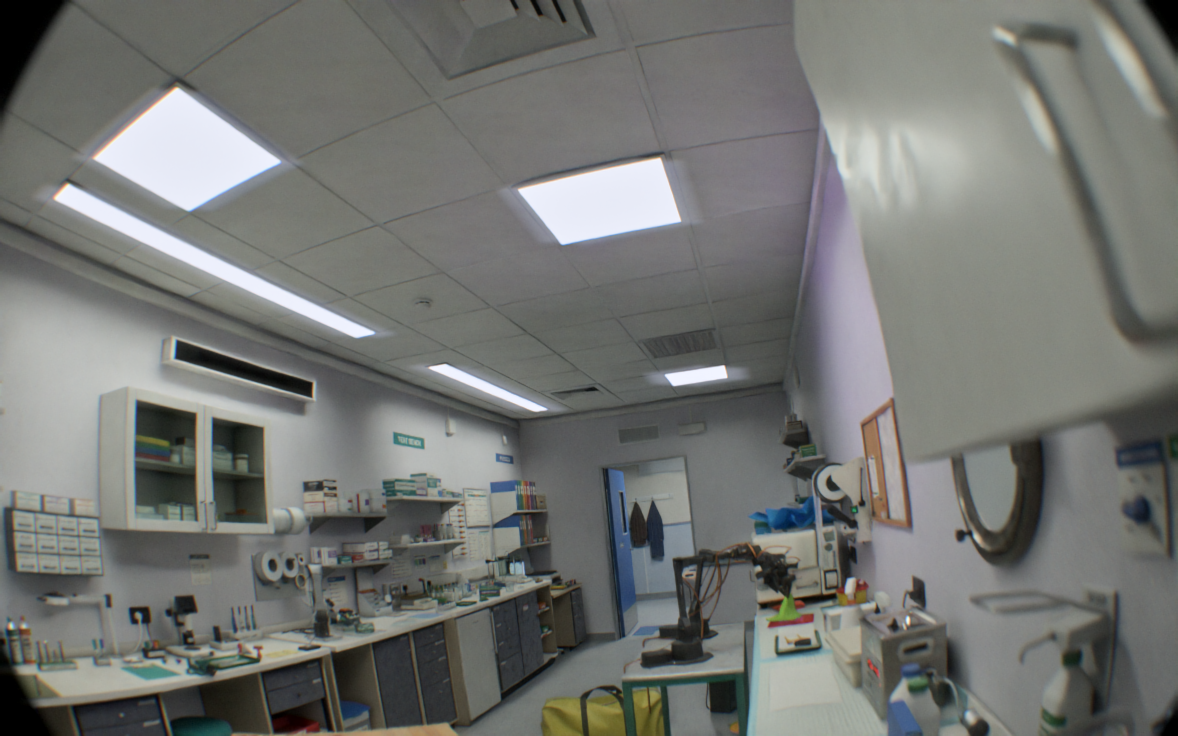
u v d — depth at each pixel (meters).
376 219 2.329
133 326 2.282
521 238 2.682
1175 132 0.080
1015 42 0.154
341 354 4.031
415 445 4.989
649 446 6.958
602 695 4.435
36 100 0.971
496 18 1.335
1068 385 0.232
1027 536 0.770
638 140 2.010
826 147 1.930
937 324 0.439
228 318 3.017
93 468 1.926
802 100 1.799
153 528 1.973
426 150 1.910
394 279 2.932
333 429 3.923
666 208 2.509
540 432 7.315
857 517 2.320
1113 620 0.481
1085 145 0.172
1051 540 0.703
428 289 3.122
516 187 2.217
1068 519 0.648
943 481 1.288
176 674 1.685
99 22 0.865
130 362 2.247
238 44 1.189
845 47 0.500
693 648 2.291
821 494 2.491
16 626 1.240
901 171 0.449
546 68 1.588
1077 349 0.218
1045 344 0.253
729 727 3.342
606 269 3.139
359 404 4.283
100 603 1.774
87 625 1.654
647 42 1.516
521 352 4.499
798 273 3.413
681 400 6.932
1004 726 0.786
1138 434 0.461
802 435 4.738
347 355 4.071
